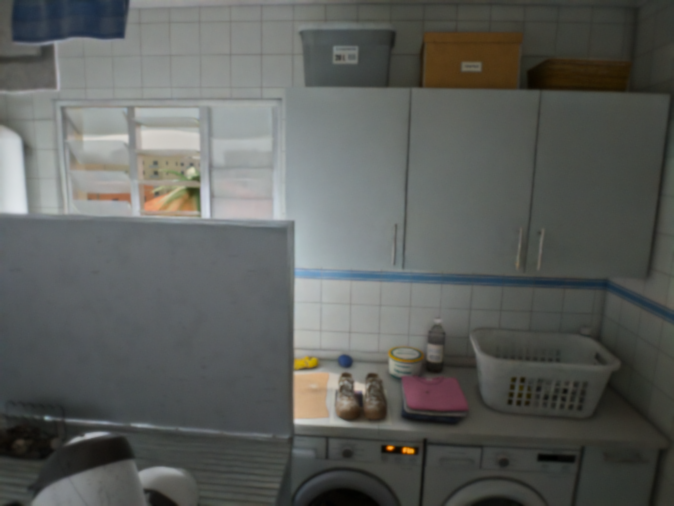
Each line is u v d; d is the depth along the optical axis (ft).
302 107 5.795
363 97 5.713
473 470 5.646
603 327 6.984
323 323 7.425
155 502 1.846
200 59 6.838
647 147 5.539
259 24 6.680
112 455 1.714
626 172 5.612
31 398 5.552
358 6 6.526
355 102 5.732
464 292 7.147
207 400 5.345
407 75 6.642
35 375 5.491
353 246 6.062
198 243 5.004
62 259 5.183
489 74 5.625
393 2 6.444
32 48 4.180
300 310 7.417
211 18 6.718
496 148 5.692
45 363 5.444
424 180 5.835
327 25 5.656
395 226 5.826
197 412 5.391
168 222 4.912
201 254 5.023
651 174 5.591
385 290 7.244
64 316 5.303
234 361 5.231
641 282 6.011
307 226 6.064
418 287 7.192
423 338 7.334
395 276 7.188
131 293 5.182
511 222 5.839
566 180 5.691
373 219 5.976
